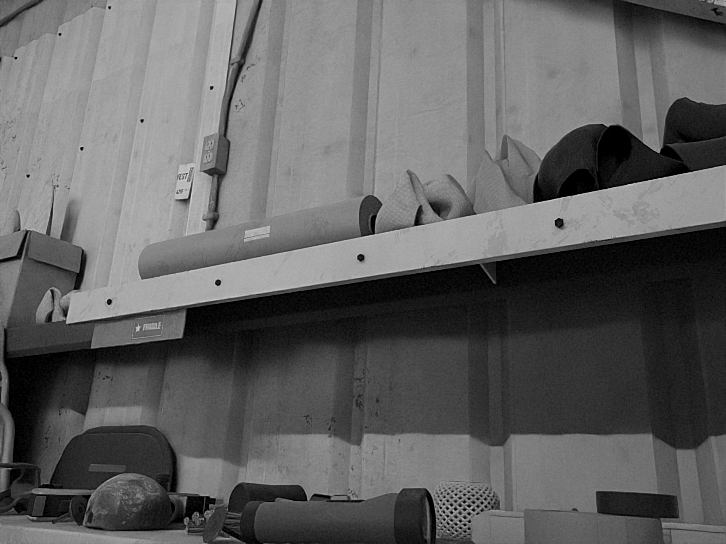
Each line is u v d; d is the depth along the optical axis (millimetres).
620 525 513
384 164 1461
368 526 595
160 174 1927
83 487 1633
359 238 1006
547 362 1132
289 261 1074
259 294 1095
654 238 890
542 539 537
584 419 1066
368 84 1609
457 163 1353
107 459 1628
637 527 516
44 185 2285
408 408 1248
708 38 1147
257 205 1678
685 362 1036
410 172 1017
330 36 1696
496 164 1104
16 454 1909
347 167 1521
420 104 1455
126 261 1891
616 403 1046
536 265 972
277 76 1809
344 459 1320
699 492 979
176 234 1826
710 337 1002
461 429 1177
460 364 1215
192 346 1642
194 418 1556
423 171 1395
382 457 1248
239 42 1906
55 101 2421
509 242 862
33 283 1853
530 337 1157
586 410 1068
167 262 1288
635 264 894
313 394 1384
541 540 537
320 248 1045
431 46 1489
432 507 623
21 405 2010
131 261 1871
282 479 1362
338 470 1310
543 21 1342
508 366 1165
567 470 1057
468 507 809
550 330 1146
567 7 1322
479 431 1174
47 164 2315
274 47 1834
